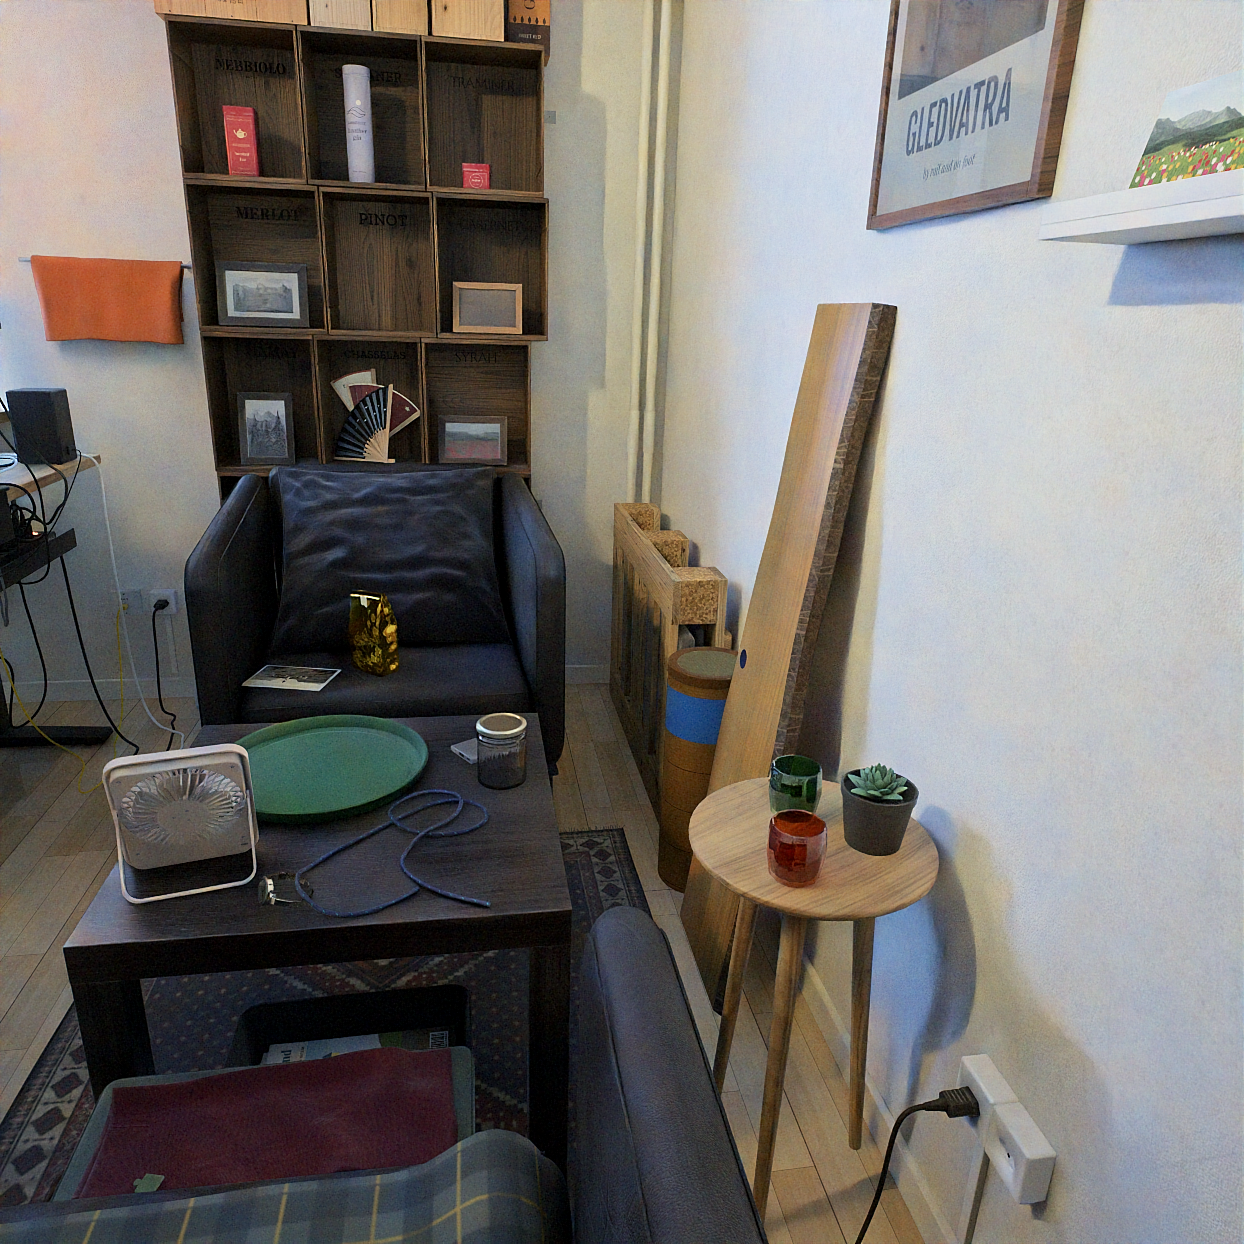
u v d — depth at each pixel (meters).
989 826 1.007
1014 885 0.962
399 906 1.042
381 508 2.038
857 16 1.297
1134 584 0.778
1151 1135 0.772
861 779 1.075
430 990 1.416
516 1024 1.473
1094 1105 0.843
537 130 2.276
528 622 1.771
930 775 1.135
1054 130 0.855
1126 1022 0.799
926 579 1.135
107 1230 0.671
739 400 1.903
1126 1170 0.803
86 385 2.365
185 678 2.645
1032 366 0.912
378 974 1.573
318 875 1.094
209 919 1.010
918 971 1.177
